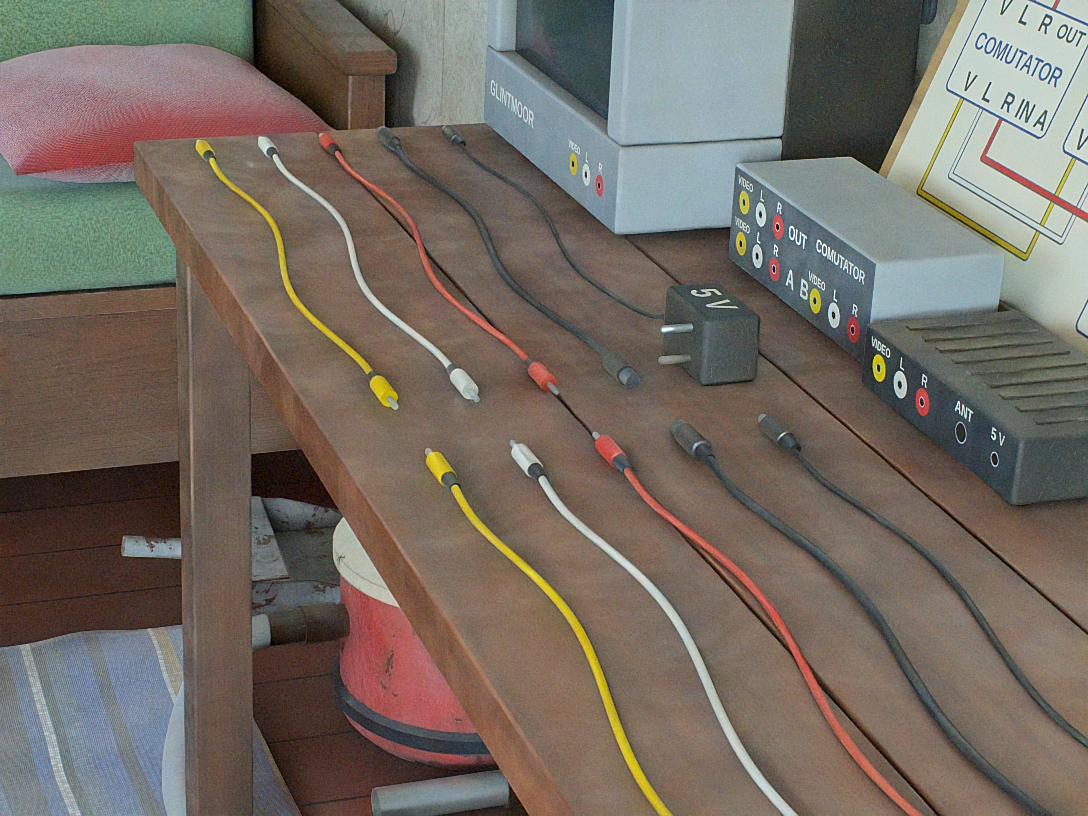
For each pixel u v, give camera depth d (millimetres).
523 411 1300
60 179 2615
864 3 1610
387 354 1372
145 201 2698
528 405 1309
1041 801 943
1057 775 963
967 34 1538
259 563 2658
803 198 1457
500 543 1134
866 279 1361
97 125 2626
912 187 1546
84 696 2473
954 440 1249
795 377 1366
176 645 2578
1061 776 962
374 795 2283
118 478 2998
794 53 1577
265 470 3041
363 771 2366
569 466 1233
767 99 1575
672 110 1554
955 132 1520
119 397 2803
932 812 932
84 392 2786
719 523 1175
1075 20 1439
